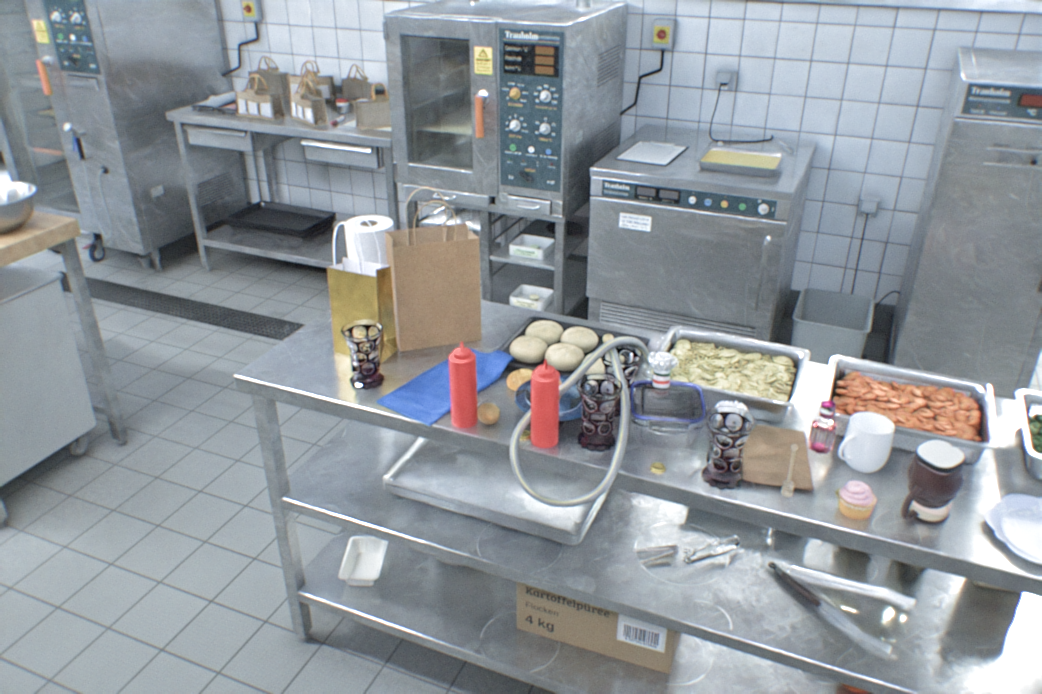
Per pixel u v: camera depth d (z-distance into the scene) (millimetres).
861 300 3614
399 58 3463
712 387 1777
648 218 3387
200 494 2963
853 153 3732
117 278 4611
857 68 3576
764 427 1749
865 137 3685
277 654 2343
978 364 3119
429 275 1979
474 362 1699
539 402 1644
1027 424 1657
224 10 4711
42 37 4111
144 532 2788
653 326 3654
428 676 2278
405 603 2242
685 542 1981
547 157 3396
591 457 1667
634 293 3563
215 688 2243
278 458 2079
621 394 1674
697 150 3620
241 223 4632
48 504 2915
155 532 2788
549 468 1690
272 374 1952
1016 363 3063
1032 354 3027
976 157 2819
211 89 4729
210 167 4837
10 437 2835
